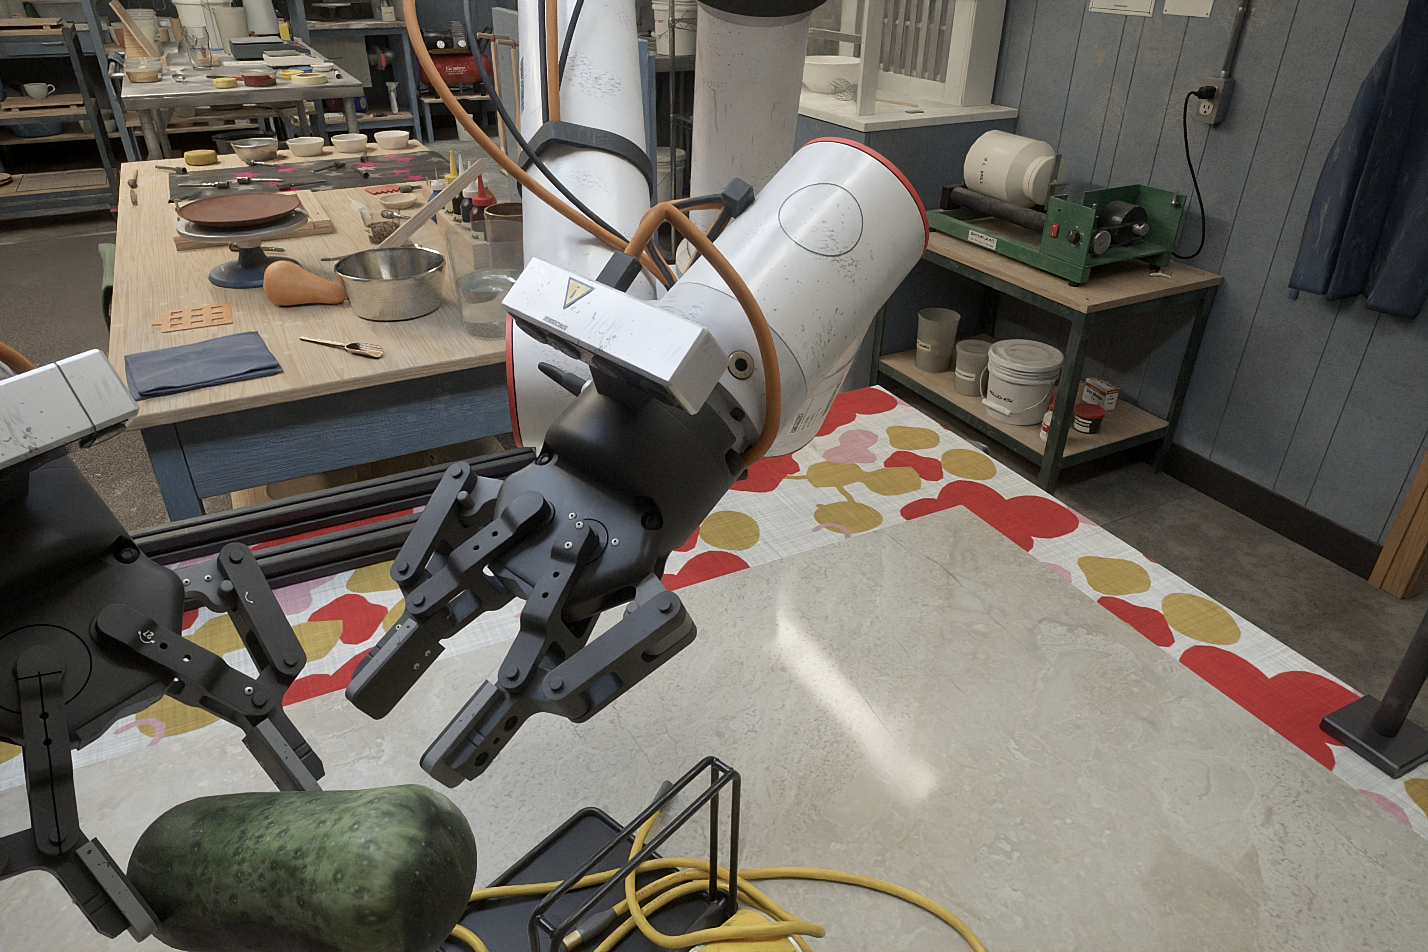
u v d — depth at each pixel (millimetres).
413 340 1341
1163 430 2670
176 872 320
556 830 639
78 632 335
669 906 597
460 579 368
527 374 481
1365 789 690
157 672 343
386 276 1494
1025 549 957
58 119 4600
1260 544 2437
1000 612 864
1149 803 675
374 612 858
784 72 747
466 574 368
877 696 767
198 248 1715
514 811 663
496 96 500
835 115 2808
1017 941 581
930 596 884
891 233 415
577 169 523
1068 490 2666
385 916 284
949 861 631
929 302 3137
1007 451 2864
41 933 580
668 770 697
